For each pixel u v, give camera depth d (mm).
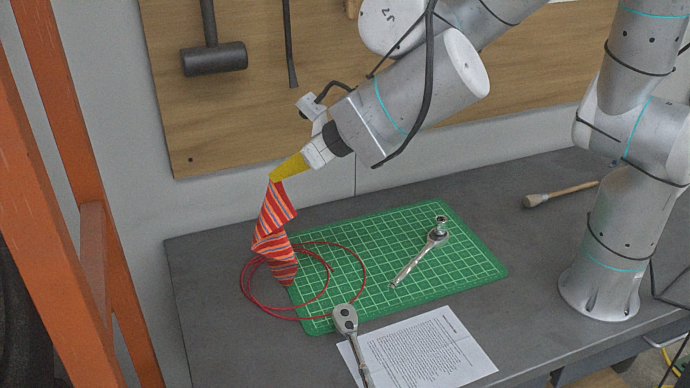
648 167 856
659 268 1152
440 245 1190
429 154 1389
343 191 1346
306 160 772
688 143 806
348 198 1352
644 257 958
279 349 971
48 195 432
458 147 1414
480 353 967
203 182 1181
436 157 1403
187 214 1210
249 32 1020
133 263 1225
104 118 1022
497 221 1282
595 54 1393
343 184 1334
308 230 1244
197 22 973
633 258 952
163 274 1274
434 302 1068
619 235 938
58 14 896
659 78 811
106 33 942
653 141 834
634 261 958
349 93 742
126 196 1128
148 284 1273
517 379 940
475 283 1109
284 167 830
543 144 1534
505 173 1454
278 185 865
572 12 1289
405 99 682
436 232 1196
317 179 1295
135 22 951
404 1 679
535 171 1463
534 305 1063
